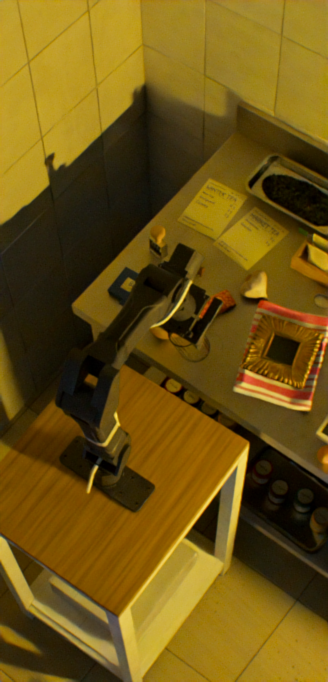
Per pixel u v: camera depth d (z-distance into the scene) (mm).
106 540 2016
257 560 2881
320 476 2077
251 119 2440
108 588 1966
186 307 1925
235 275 2306
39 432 2145
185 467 2082
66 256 2855
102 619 2581
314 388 2141
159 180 2984
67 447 2113
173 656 2760
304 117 2333
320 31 2086
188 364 2202
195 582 2713
